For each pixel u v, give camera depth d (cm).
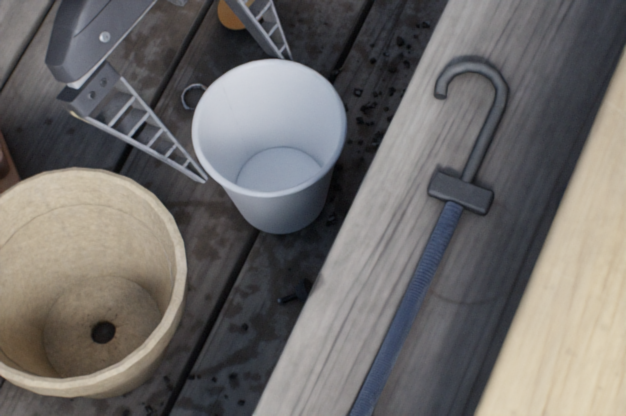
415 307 57.5
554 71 62.6
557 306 45.4
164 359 84.2
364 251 59.4
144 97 91.8
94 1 72.4
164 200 88.5
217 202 88.3
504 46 63.2
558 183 60.3
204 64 92.5
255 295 85.6
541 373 44.5
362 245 59.6
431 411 56.4
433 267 58.2
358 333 57.9
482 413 44.1
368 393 56.0
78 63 72.7
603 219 46.5
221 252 86.9
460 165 60.9
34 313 83.4
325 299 58.6
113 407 83.1
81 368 83.4
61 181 78.1
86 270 85.1
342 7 93.8
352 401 56.7
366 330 58.0
